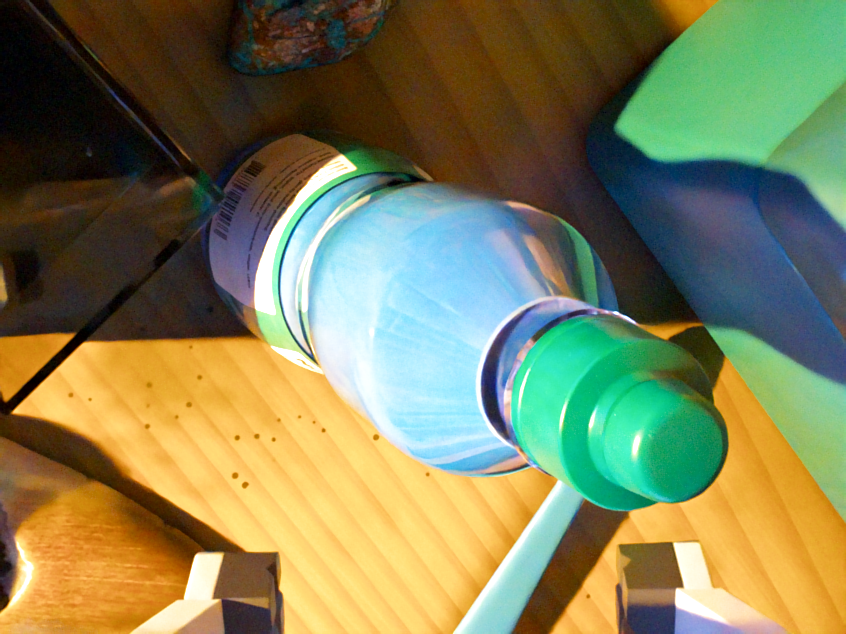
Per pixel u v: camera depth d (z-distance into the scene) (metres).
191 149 0.485
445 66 0.509
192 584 0.271
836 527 0.608
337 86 0.497
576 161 0.534
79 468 0.494
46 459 0.484
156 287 0.490
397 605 0.545
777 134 0.439
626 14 0.529
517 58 0.518
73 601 0.487
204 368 0.501
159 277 0.490
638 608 0.266
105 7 0.466
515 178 0.527
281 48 0.464
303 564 0.529
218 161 0.489
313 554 0.529
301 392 0.515
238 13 0.463
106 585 0.491
